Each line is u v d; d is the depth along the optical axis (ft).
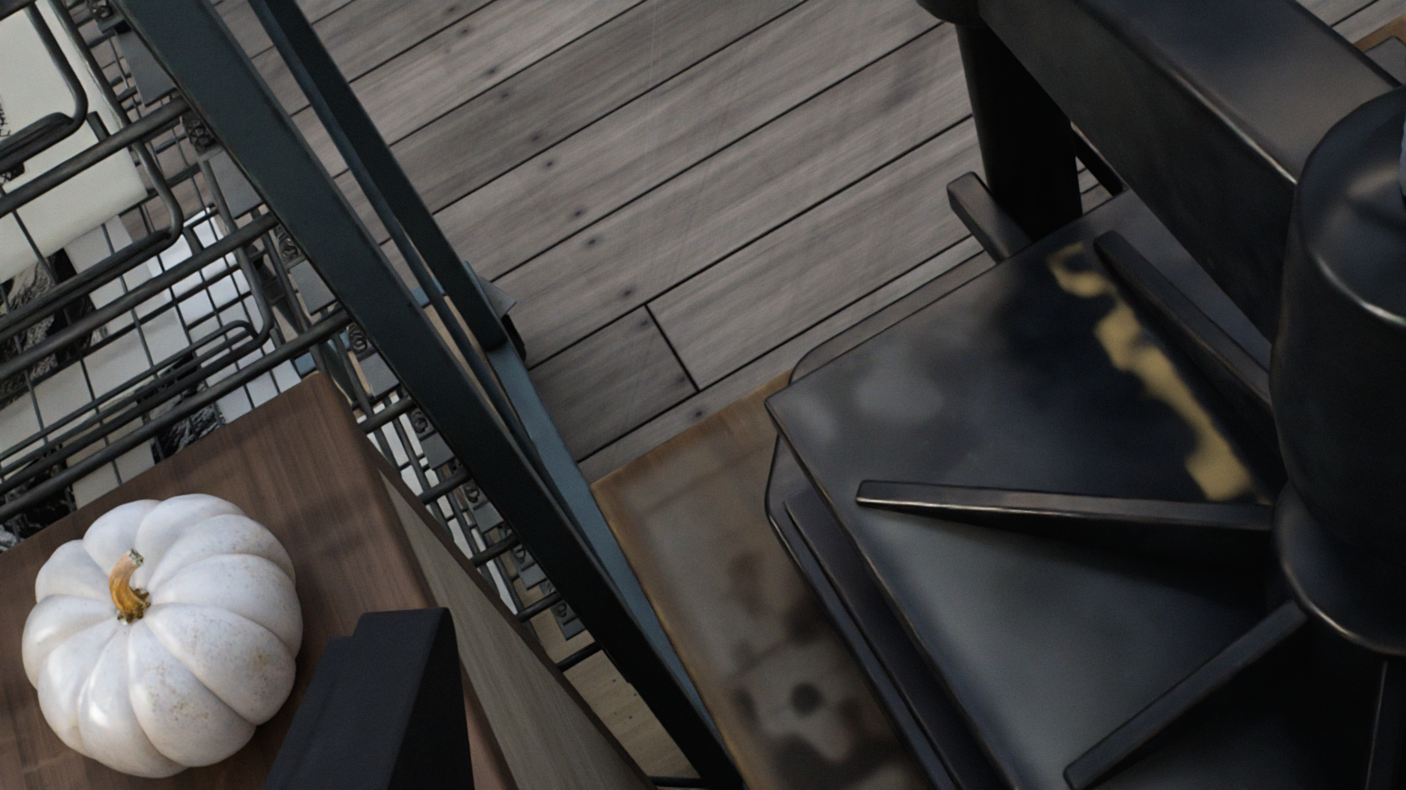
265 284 4.159
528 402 5.523
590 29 7.029
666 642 4.926
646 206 6.435
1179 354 2.341
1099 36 1.842
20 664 2.337
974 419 2.376
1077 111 2.034
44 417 3.717
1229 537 2.085
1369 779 1.884
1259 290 1.804
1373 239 1.452
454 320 4.148
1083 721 2.109
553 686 3.033
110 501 2.447
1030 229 2.633
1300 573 1.977
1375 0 6.005
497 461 3.199
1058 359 2.390
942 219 6.022
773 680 2.882
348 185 6.942
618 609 3.746
